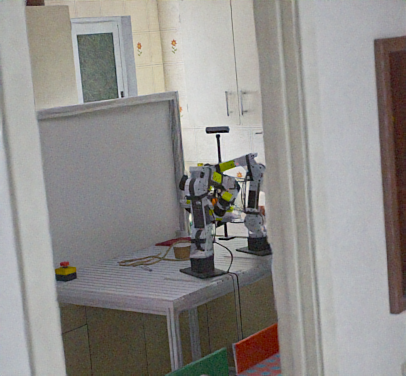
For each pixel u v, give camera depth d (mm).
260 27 2294
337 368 2401
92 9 5598
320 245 2327
